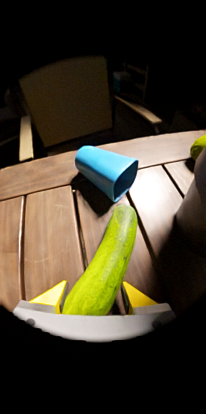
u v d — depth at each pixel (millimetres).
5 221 208
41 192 234
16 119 1097
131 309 95
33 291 152
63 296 111
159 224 189
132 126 1606
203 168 100
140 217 197
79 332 59
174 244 172
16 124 1122
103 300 112
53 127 742
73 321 66
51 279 160
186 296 136
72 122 760
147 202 209
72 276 161
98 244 180
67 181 243
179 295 138
